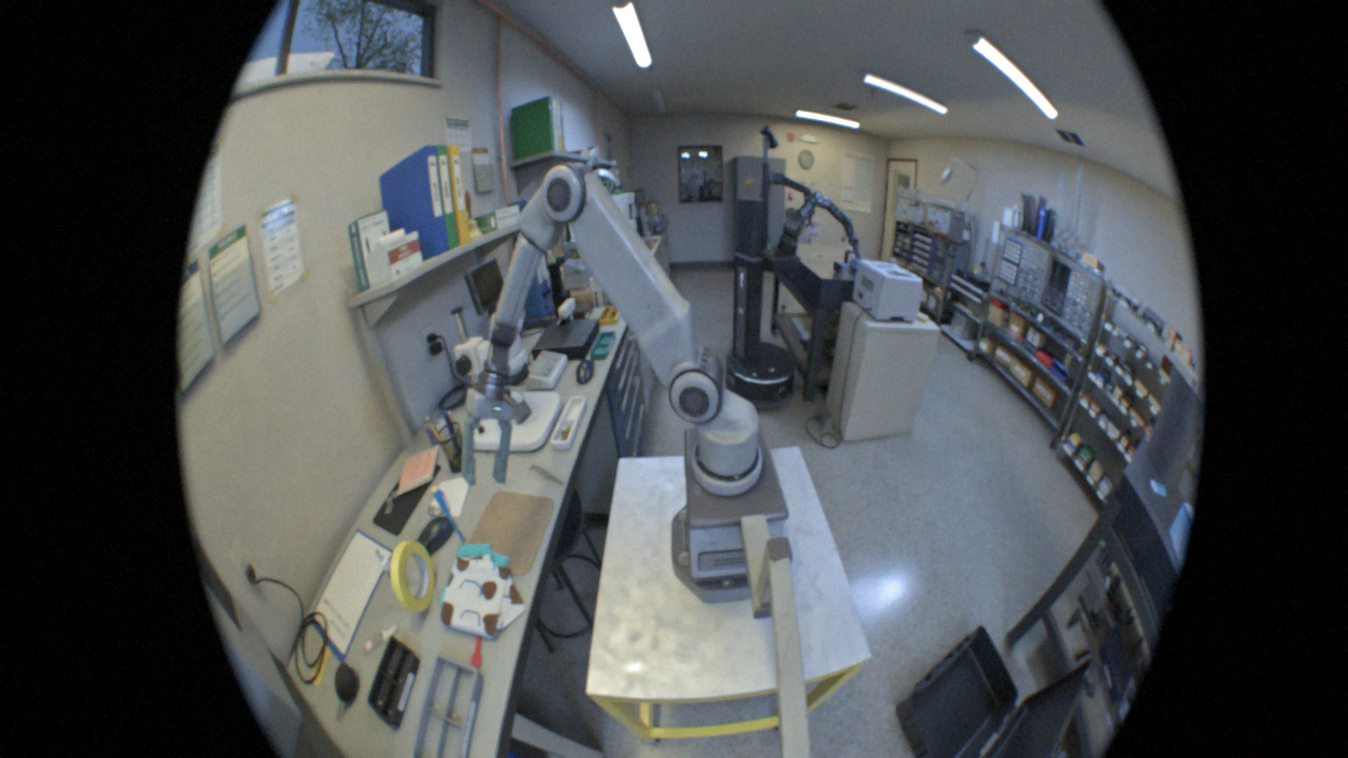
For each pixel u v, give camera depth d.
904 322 1.726
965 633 0.866
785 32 1.703
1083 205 1.031
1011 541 1.117
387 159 0.590
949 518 1.398
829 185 5.220
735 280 2.196
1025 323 2.037
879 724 0.722
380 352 0.635
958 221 2.834
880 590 1.188
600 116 3.098
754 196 4.980
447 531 0.534
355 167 0.456
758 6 1.386
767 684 0.409
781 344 3.250
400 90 0.544
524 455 0.769
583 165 0.358
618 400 1.363
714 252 5.858
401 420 0.725
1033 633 0.646
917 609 1.057
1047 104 0.717
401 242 0.537
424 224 0.647
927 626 0.975
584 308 1.522
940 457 1.795
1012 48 0.596
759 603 0.339
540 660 1.011
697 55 2.290
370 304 0.554
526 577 0.501
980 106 1.601
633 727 0.583
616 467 1.435
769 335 3.430
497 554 0.525
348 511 0.491
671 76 2.852
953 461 1.740
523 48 1.292
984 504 1.392
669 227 5.641
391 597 0.385
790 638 0.228
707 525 0.442
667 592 0.560
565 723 0.819
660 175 5.214
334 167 0.370
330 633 0.238
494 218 0.970
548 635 1.108
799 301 2.443
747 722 0.721
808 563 0.587
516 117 1.331
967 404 2.234
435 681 0.289
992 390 2.369
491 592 0.446
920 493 1.592
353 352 0.561
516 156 1.434
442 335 1.021
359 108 0.392
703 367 0.423
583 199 0.345
